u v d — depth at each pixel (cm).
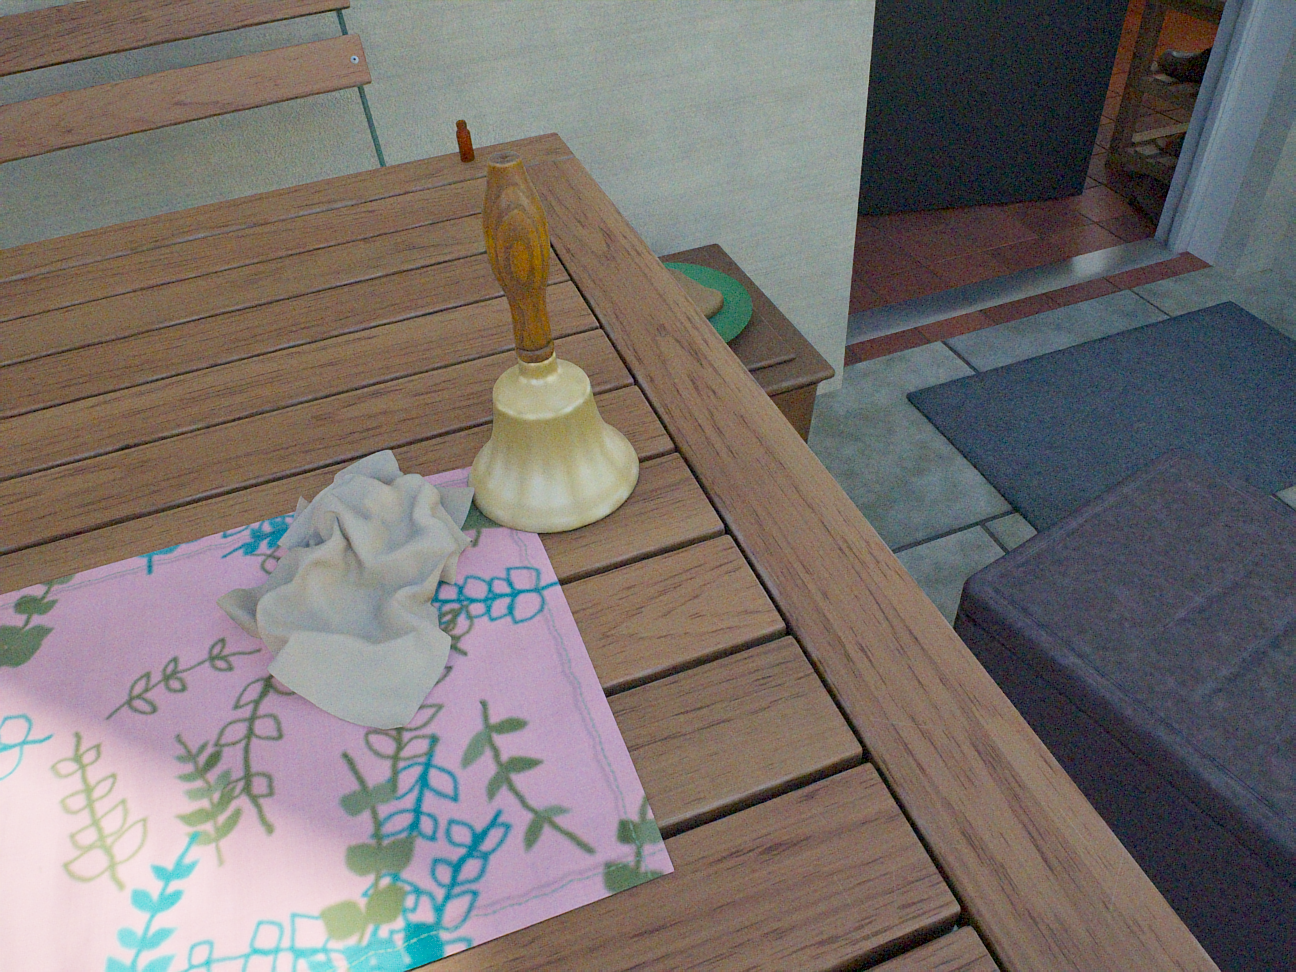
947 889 29.1
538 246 36.1
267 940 29.1
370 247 64.5
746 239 143.3
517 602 39.1
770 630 37.4
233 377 53.4
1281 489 143.1
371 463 45.1
